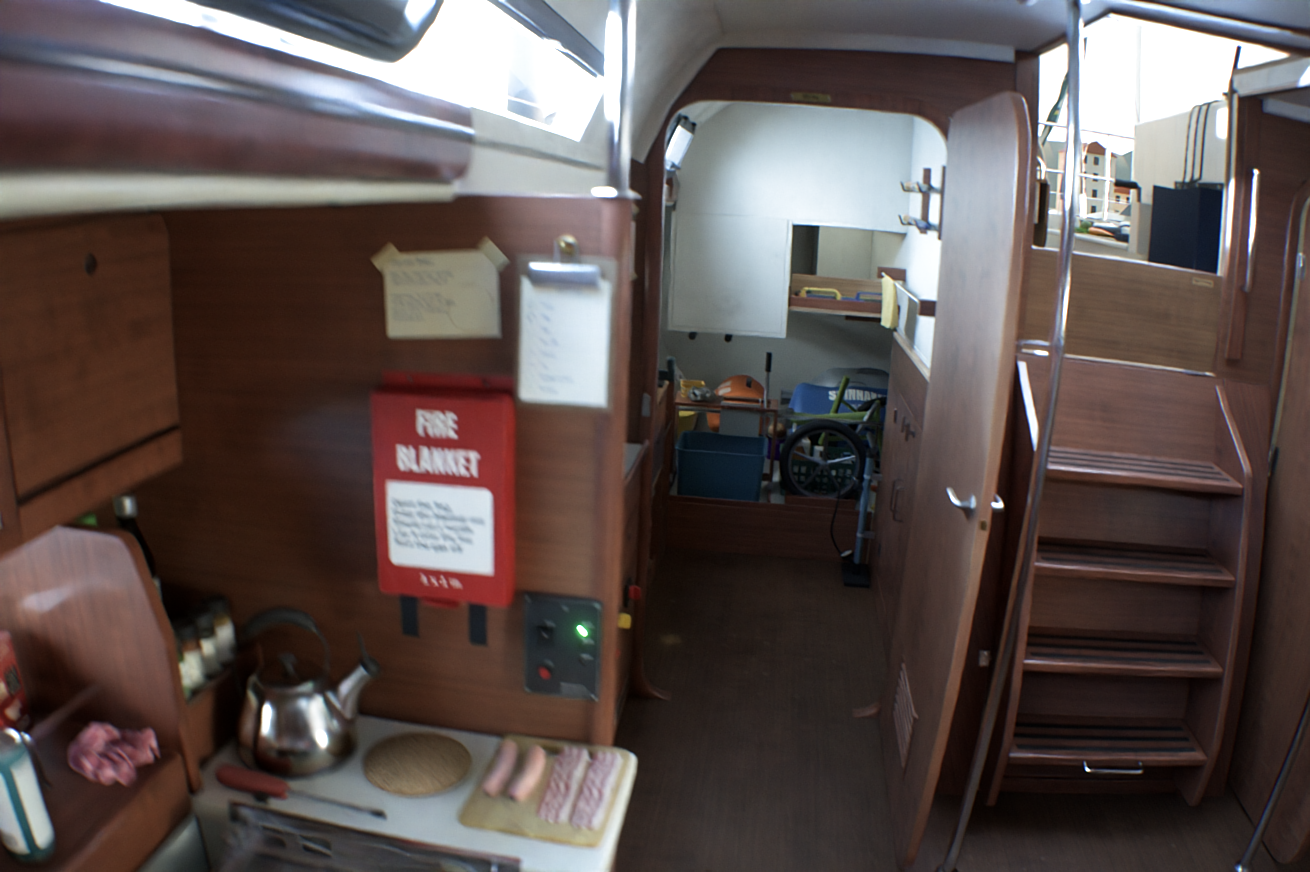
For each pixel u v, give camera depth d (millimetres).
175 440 1290
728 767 2735
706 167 3809
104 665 1121
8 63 355
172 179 550
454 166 1059
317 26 682
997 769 2346
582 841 1114
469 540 1218
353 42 754
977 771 2116
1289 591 2254
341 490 1283
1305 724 1906
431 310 1179
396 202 1147
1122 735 2382
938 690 2084
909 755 2328
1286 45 1536
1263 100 2155
